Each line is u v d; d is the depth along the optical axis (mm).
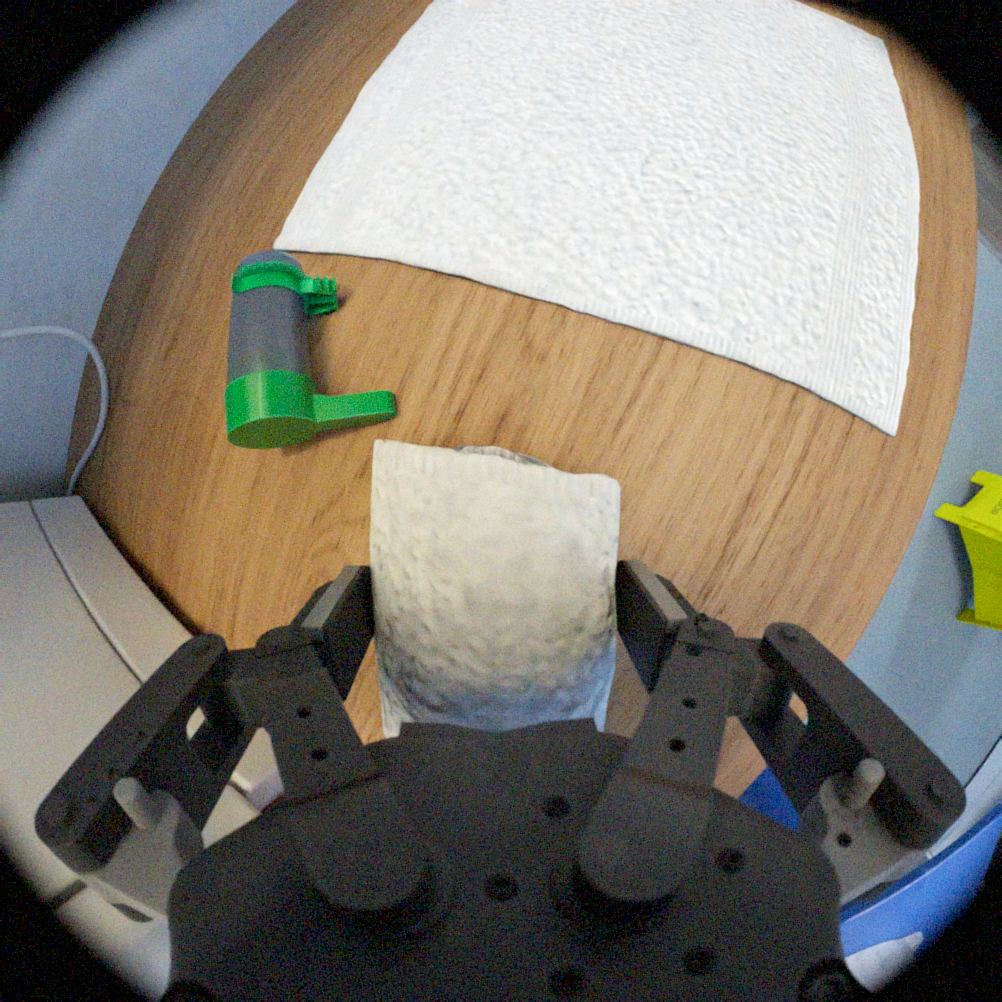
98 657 136
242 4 128
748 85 112
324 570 182
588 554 100
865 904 133
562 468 155
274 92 171
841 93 98
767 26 98
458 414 162
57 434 231
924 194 99
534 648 96
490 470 91
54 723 91
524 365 154
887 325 115
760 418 137
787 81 105
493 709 95
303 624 84
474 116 143
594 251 140
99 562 188
